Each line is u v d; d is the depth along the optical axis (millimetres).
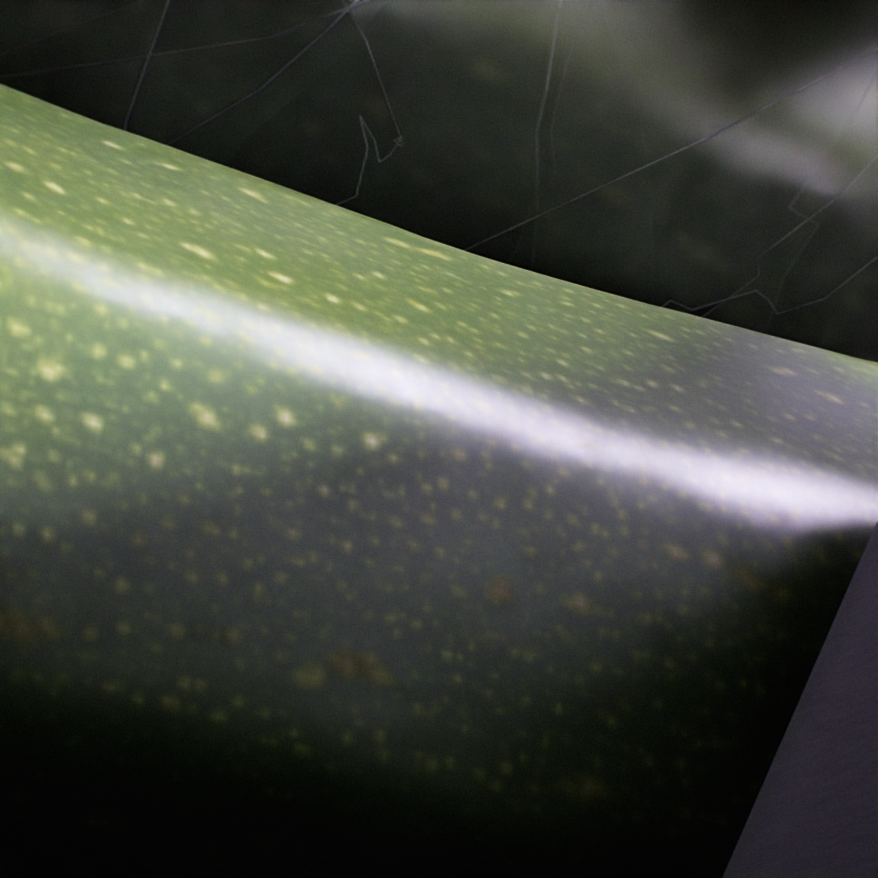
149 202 90
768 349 104
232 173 98
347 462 85
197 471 83
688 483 91
